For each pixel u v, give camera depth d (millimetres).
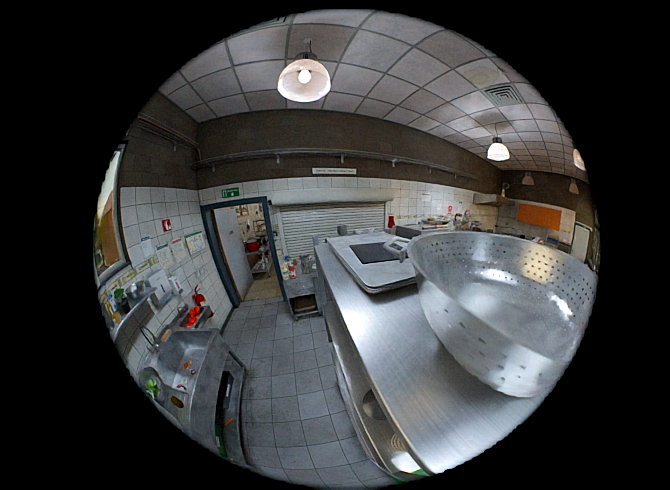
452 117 1765
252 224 4462
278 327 2100
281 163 2030
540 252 172
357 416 462
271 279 3675
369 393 338
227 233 2516
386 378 133
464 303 217
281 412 891
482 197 3419
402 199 2915
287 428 726
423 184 2967
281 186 2142
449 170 2858
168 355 610
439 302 106
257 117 1637
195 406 315
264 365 1430
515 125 1152
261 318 2273
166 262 1039
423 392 108
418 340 180
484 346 63
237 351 1560
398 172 2702
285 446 516
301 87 823
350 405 525
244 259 3227
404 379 128
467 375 111
